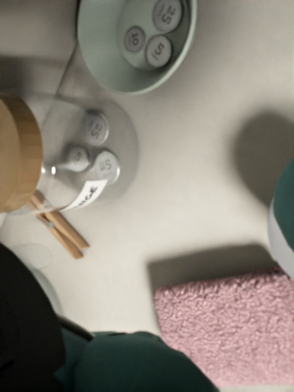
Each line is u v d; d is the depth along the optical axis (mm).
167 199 372
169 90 364
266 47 321
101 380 53
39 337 53
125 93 349
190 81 354
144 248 387
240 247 342
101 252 411
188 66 354
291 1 311
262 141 328
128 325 401
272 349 301
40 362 51
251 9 325
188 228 364
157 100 370
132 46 370
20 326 52
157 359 56
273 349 301
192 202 360
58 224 420
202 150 352
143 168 381
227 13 334
